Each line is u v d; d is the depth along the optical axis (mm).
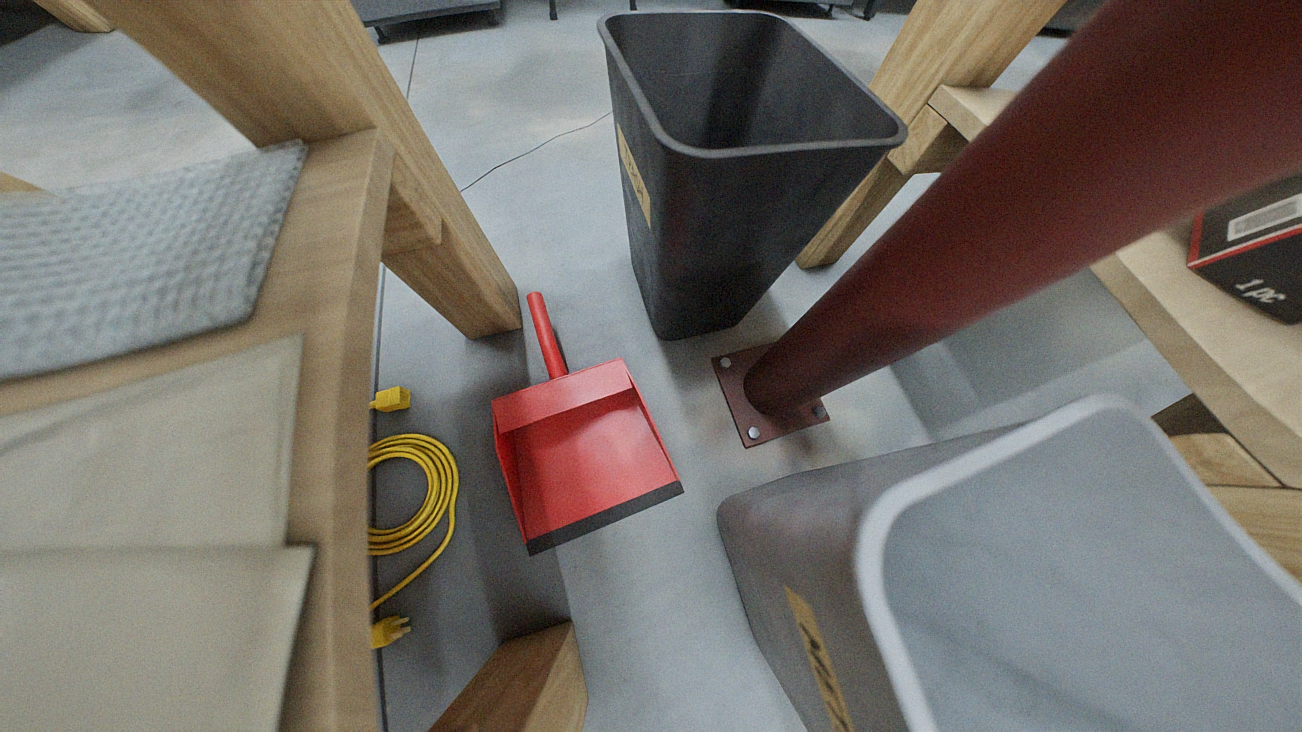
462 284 343
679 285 311
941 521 239
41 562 83
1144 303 177
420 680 300
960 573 229
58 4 766
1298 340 166
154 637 77
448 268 315
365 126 180
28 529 87
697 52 285
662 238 256
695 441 416
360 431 123
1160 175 79
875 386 462
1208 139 70
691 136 365
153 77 727
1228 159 71
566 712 241
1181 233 204
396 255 279
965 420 450
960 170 132
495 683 234
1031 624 183
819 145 180
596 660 320
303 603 90
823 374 278
